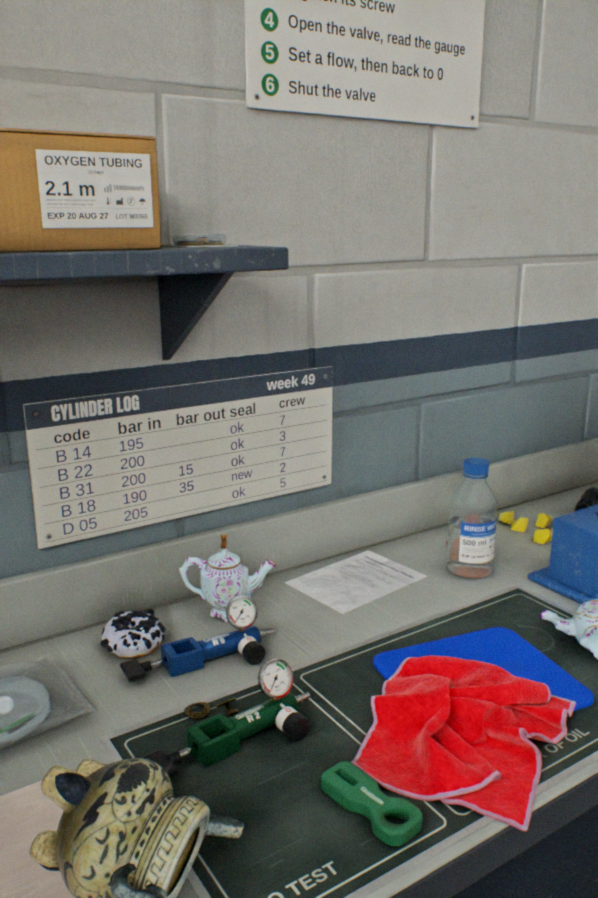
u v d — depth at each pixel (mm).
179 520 1098
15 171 706
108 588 1023
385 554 1241
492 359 1371
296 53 1018
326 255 1126
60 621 996
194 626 1021
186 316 934
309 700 862
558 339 1460
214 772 750
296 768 755
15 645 970
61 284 928
